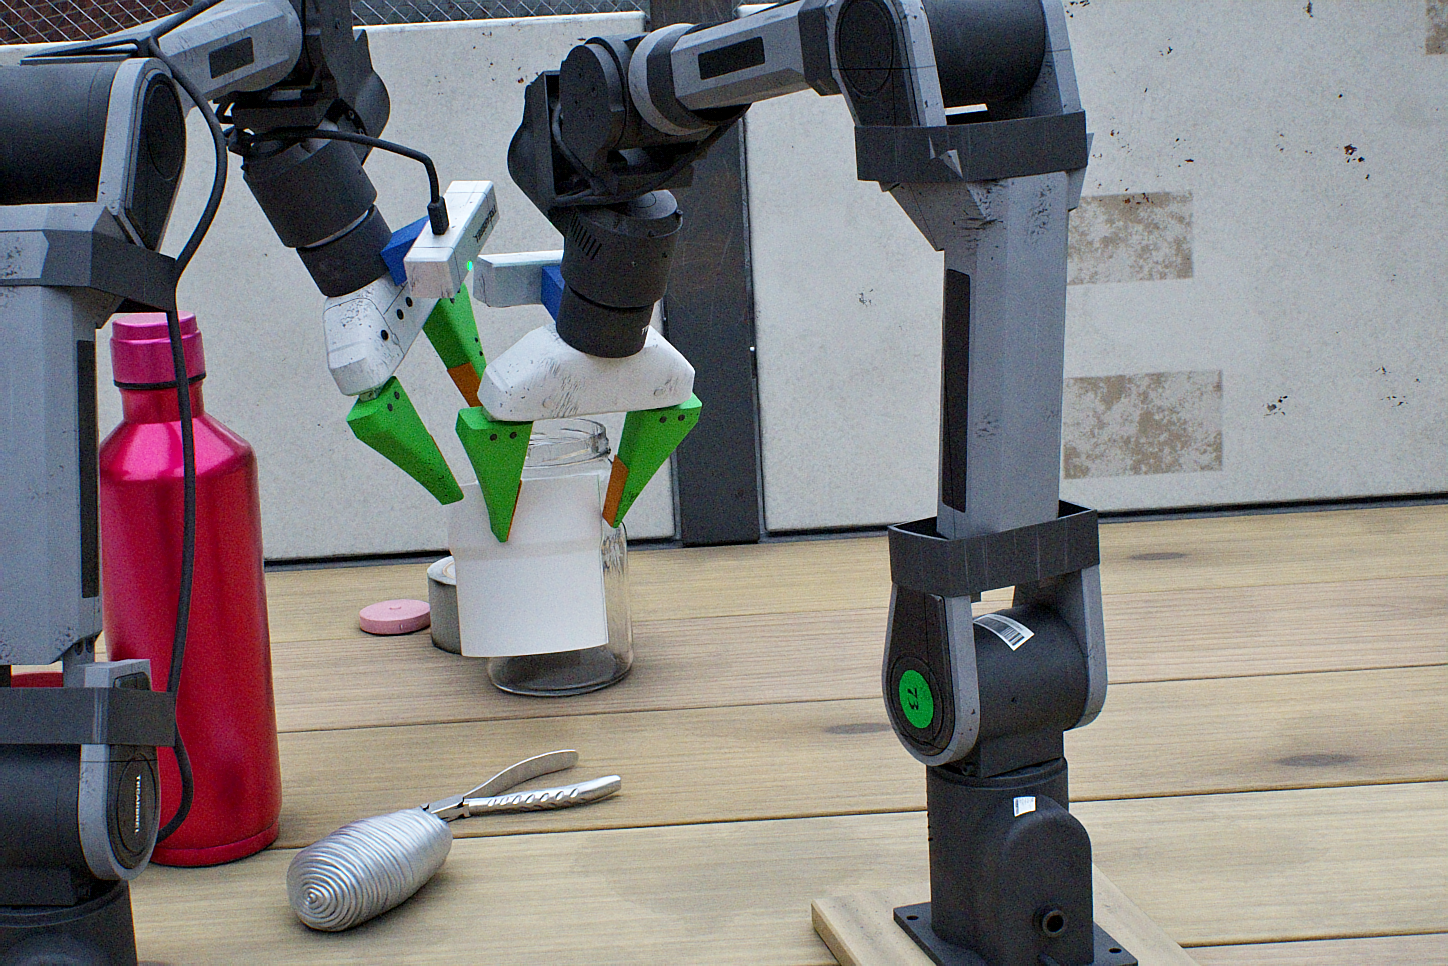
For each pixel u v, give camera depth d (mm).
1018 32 1077
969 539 1089
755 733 1506
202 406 1323
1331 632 1638
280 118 1348
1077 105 1087
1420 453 1941
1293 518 1923
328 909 1239
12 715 1027
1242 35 1866
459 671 1656
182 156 1106
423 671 1660
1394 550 1822
